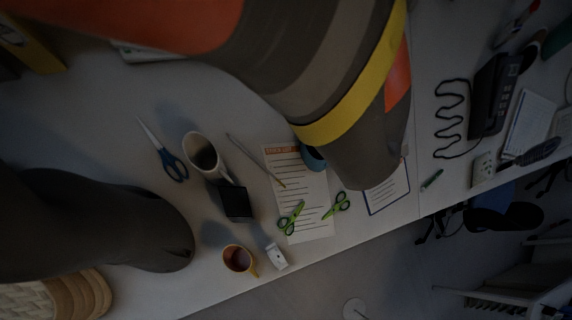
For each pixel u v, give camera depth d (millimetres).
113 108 374
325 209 590
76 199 269
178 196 460
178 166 439
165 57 364
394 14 108
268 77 100
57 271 233
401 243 1603
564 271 1778
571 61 671
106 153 394
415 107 559
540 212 1010
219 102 420
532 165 807
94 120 372
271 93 115
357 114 142
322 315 1628
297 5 74
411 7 459
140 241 355
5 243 180
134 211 344
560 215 2207
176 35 60
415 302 1966
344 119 143
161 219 407
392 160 224
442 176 682
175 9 53
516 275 2031
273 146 483
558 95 710
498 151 720
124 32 54
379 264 1614
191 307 574
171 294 541
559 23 602
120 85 366
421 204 700
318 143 167
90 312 454
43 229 204
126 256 347
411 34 486
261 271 601
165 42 62
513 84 588
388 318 1925
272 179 511
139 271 494
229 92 419
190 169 448
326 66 105
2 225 176
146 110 389
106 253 290
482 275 2167
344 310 1671
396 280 1753
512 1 533
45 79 336
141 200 379
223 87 412
